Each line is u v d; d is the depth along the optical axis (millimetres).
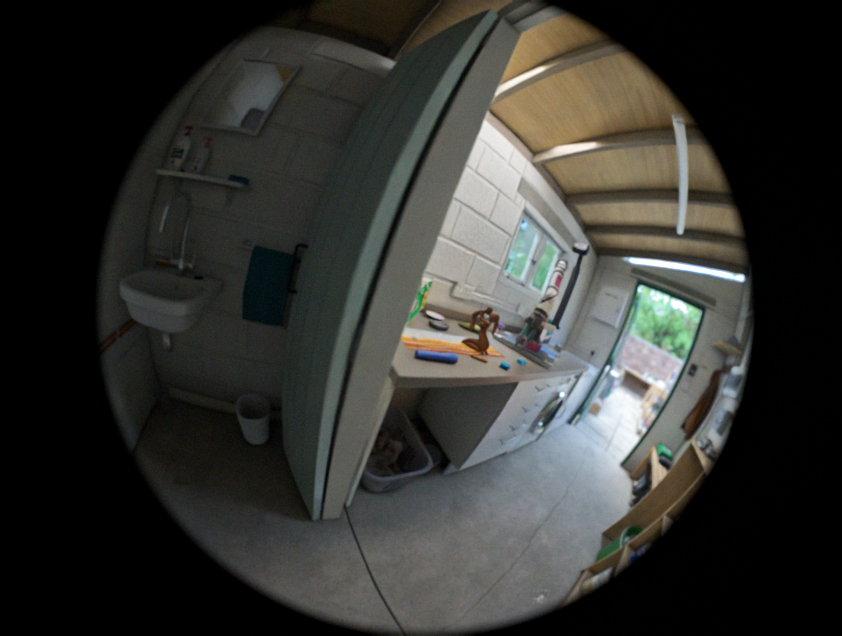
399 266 372
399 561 497
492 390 1008
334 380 387
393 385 543
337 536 536
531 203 1342
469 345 910
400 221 343
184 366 654
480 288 1390
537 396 1103
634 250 1707
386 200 314
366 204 342
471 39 216
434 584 396
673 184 625
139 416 307
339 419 436
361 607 220
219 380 790
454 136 319
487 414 991
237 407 759
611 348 1954
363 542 550
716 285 799
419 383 541
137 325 389
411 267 383
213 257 631
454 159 338
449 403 1242
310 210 789
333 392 396
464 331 1162
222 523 292
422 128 288
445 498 939
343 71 550
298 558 349
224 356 780
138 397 336
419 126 283
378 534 617
